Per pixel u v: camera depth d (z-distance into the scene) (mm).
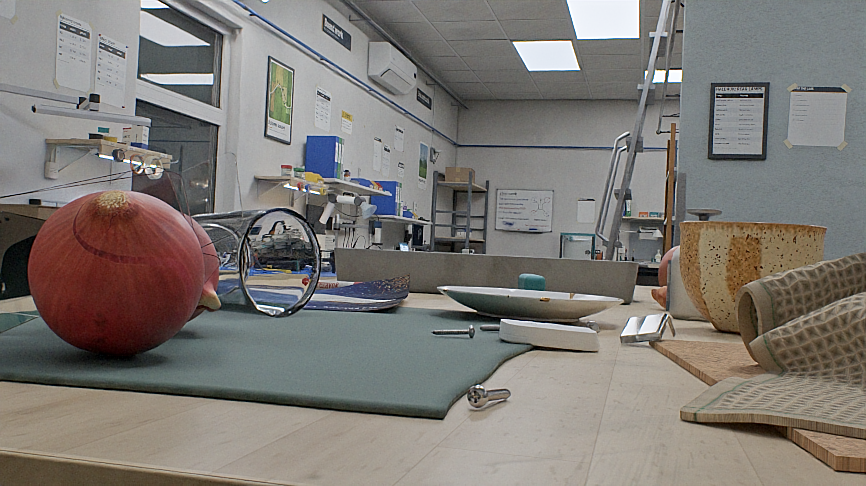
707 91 3369
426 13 6698
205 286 441
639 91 3734
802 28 3287
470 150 10316
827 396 300
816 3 3277
